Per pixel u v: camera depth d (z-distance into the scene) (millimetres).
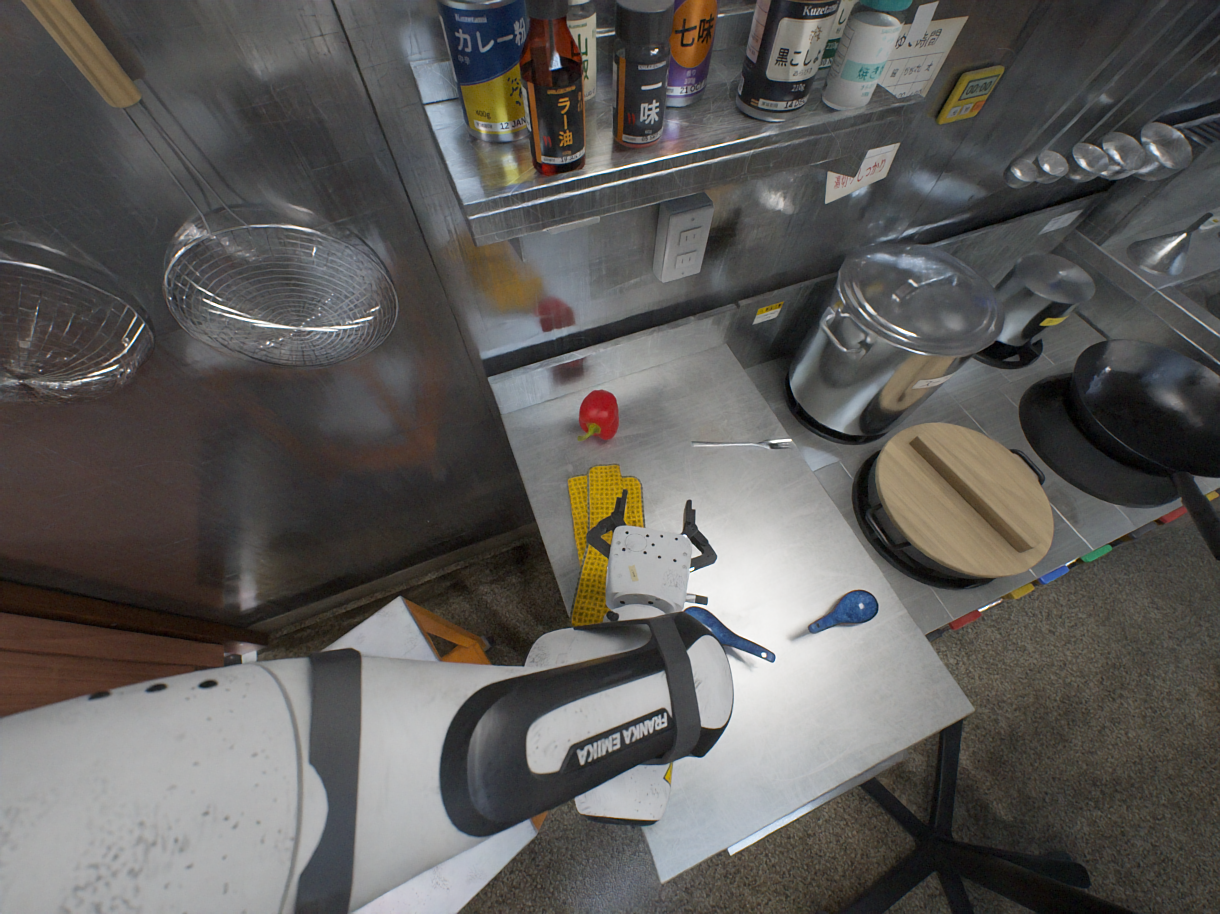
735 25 510
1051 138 898
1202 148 953
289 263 551
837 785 618
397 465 973
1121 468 933
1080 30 709
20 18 337
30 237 441
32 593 842
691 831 593
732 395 925
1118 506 966
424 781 198
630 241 717
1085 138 850
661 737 287
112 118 397
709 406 912
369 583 1423
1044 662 1422
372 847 185
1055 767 1292
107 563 879
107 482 719
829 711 660
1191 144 965
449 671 237
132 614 1020
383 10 405
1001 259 1168
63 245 456
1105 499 968
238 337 604
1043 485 989
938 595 875
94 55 343
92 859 130
